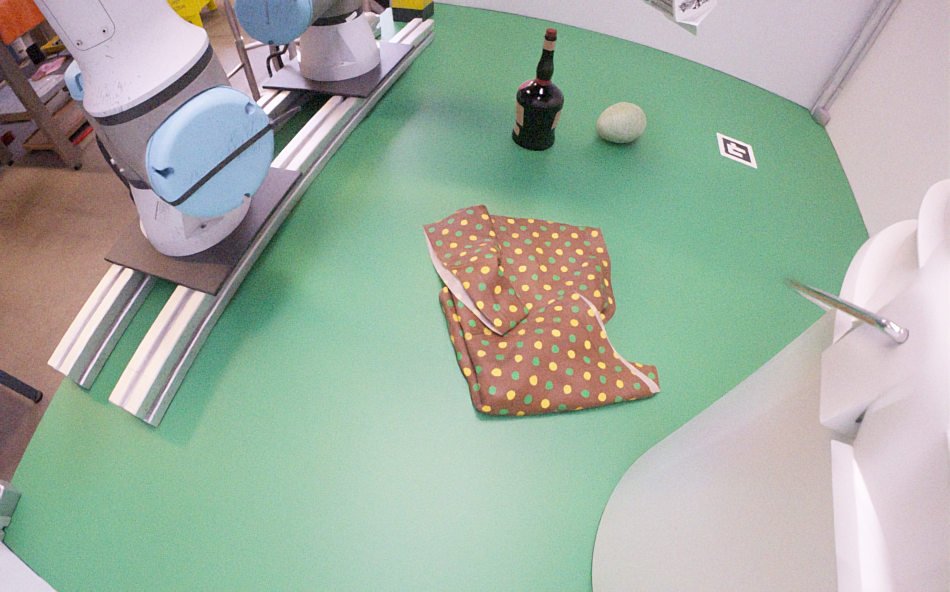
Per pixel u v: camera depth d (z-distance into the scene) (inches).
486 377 14.35
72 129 67.32
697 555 6.59
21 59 64.32
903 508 2.66
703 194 20.47
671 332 16.52
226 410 14.79
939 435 2.36
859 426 3.51
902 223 5.01
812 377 5.09
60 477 13.25
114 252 15.92
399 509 13.44
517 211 19.24
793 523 4.37
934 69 13.74
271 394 15.11
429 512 13.42
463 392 15.28
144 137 8.09
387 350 15.97
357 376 15.49
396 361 15.77
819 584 3.63
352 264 17.73
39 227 57.26
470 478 13.93
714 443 7.60
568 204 19.56
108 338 15.37
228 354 15.80
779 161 22.69
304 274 17.49
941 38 12.73
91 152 66.22
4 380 37.26
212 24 91.90
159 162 8.29
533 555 12.82
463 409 14.99
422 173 20.32
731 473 6.36
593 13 28.24
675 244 18.69
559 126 22.51
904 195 17.03
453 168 20.52
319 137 19.35
